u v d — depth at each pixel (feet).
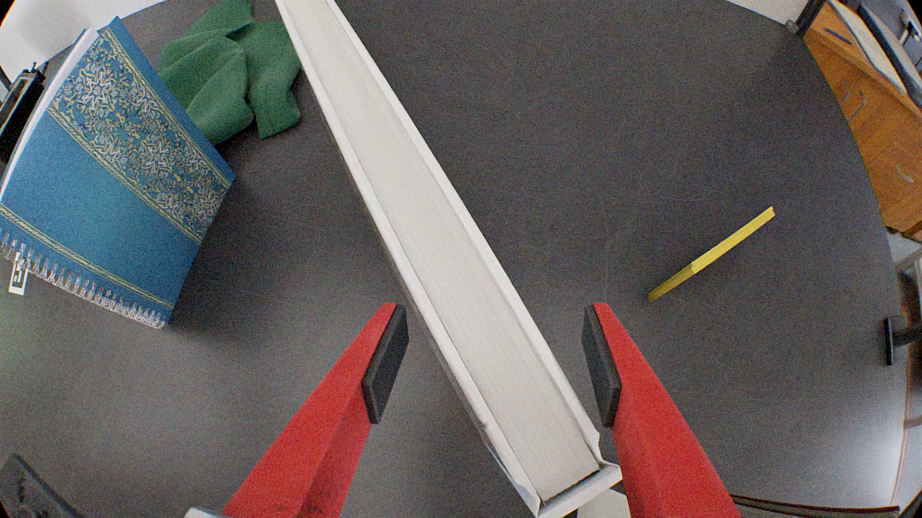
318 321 0.998
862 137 2.451
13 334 0.937
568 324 0.997
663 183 1.135
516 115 1.208
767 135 1.224
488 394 0.274
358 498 0.854
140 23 1.535
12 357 0.902
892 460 0.764
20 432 0.795
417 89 1.244
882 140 2.335
